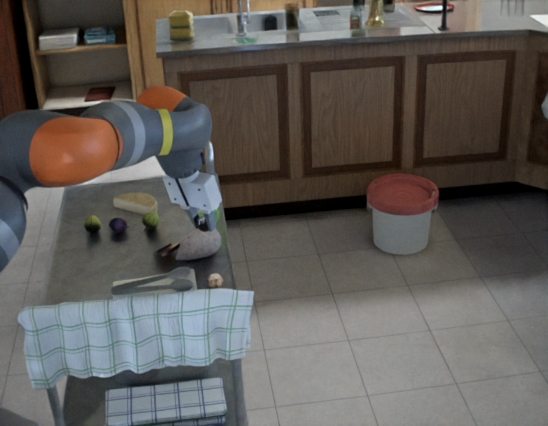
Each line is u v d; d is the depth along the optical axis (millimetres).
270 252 3751
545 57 3729
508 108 3904
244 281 3543
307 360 3049
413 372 2964
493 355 3030
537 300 3334
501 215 3989
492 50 3745
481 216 3986
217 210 2201
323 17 3936
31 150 1359
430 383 2905
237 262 3683
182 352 1770
